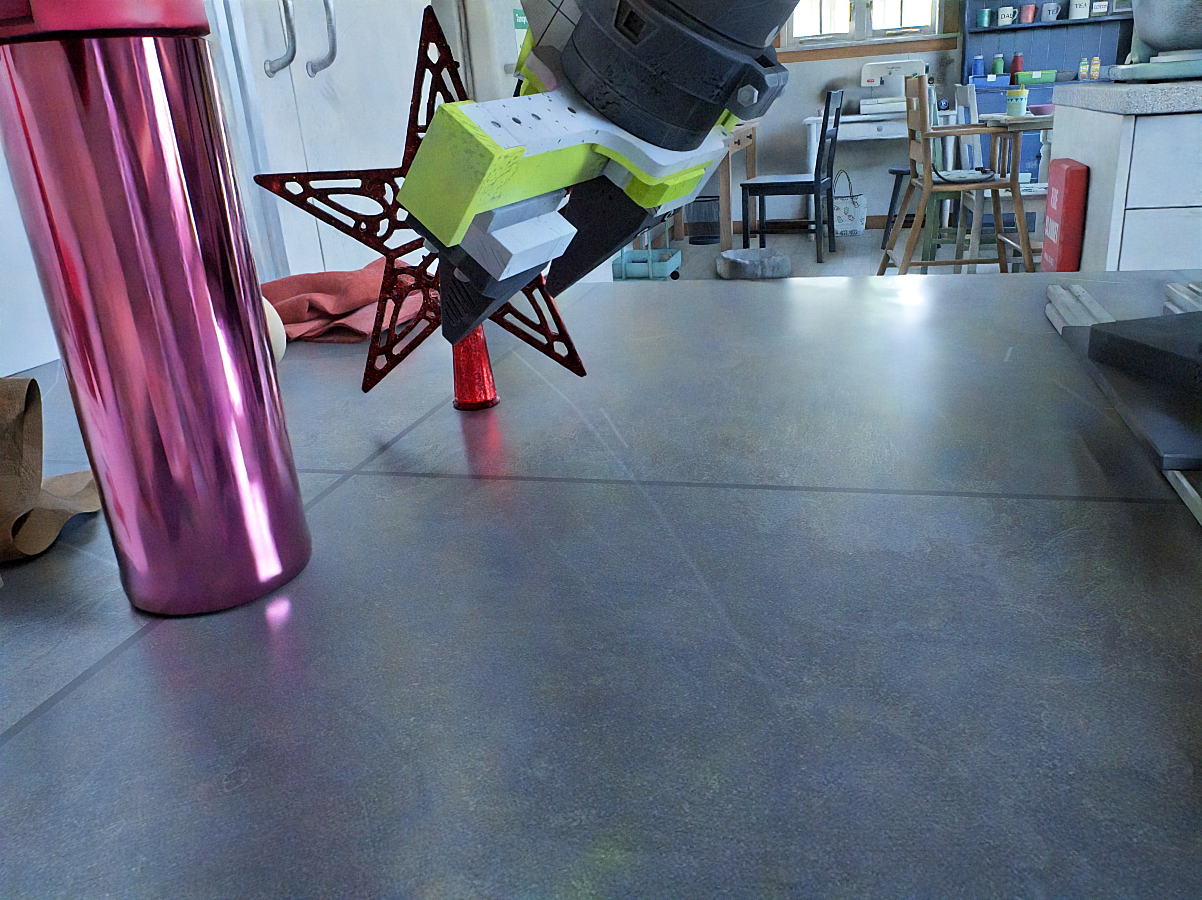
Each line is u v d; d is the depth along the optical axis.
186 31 0.308
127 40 0.263
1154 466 0.379
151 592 0.316
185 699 0.273
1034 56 5.716
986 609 0.288
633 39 0.281
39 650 0.305
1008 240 3.708
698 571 0.324
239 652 0.296
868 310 0.669
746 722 0.245
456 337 0.350
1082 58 5.443
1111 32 5.571
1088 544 0.322
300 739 0.252
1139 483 0.365
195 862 0.212
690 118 0.300
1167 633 0.269
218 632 0.308
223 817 0.225
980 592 0.298
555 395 0.530
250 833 0.220
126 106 0.267
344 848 0.213
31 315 0.683
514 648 0.286
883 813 0.211
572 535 0.358
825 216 6.080
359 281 0.723
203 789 0.236
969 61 5.814
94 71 0.261
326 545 0.365
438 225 0.265
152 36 0.268
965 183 3.502
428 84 1.544
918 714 0.243
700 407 0.491
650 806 0.219
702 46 0.276
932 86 4.687
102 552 0.374
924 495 0.369
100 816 0.229
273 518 0.325
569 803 0.222
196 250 0.288
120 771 0.245
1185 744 0.225
